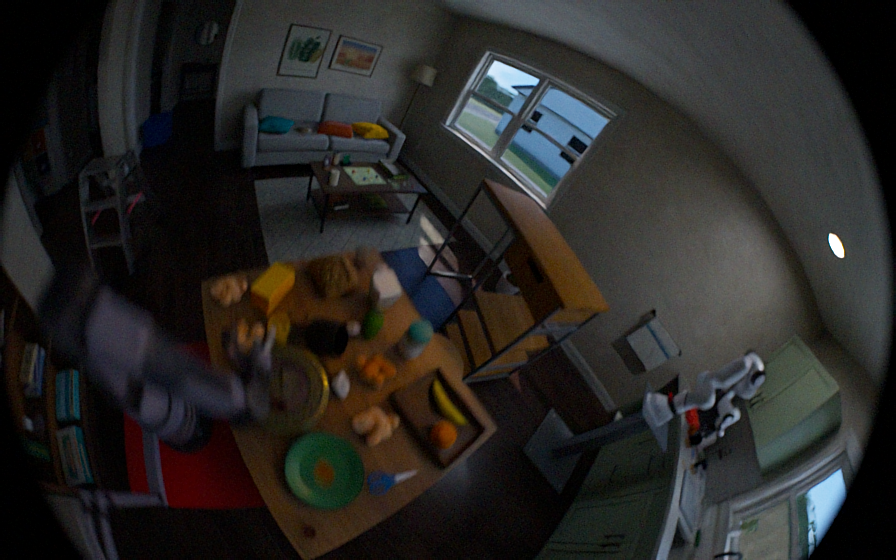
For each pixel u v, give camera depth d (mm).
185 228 1288
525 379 1963
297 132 2039
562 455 1531
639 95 1284
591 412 2052
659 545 440
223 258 1365
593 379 2259
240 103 1713
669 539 458
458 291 2268
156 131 1320
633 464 1174
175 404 326
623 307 1938
